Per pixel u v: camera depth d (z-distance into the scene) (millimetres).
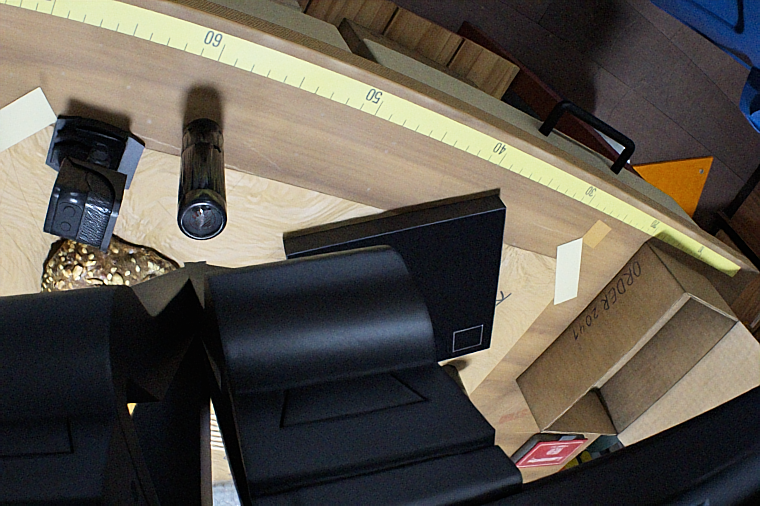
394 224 375
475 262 409
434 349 53
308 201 359
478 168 376
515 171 385
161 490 75
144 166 311
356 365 51
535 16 1213
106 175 259
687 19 974
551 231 436
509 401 601
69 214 243
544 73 1327
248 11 342
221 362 53
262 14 351
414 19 867
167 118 296
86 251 316
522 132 385
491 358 531
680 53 1368
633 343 461
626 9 1242
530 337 527
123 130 292
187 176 258
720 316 524
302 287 52
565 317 521
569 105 468
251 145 323
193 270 103
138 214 331
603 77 1372
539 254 449
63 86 263
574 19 1237
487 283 428
